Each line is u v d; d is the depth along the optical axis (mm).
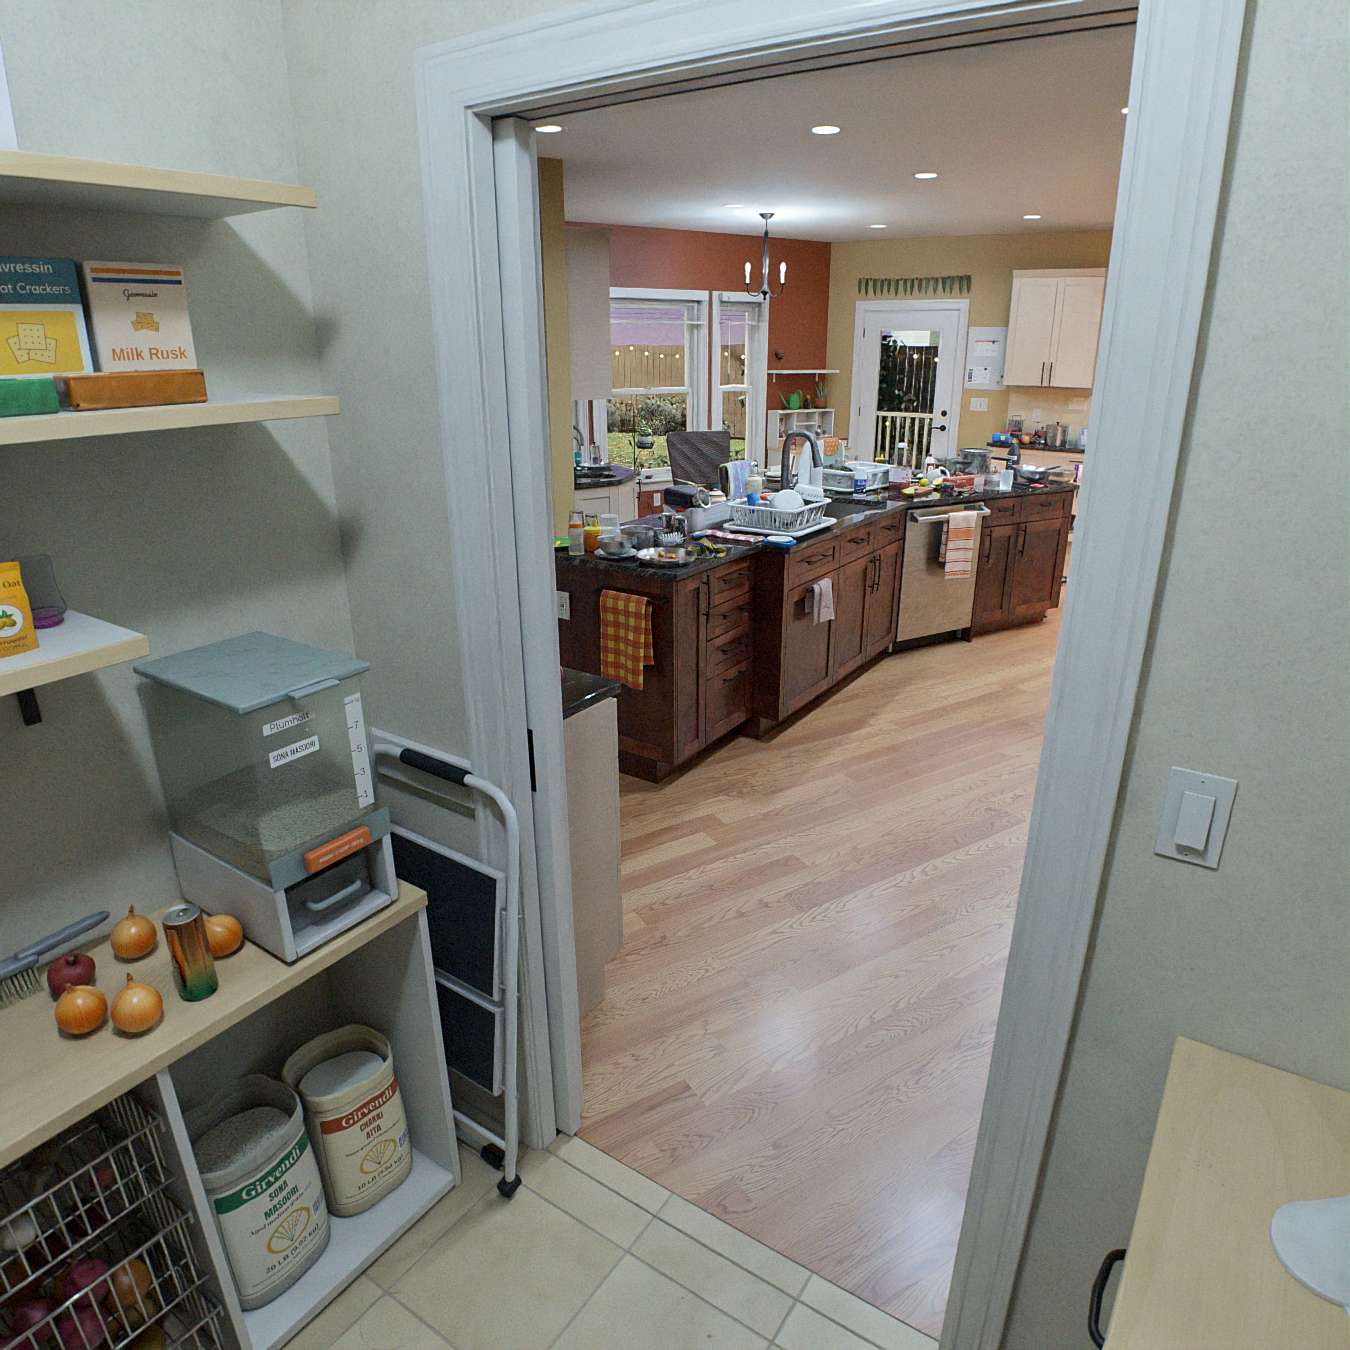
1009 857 3183
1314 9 761
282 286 1569
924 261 8369
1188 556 956
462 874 1778
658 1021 2412
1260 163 819
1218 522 930
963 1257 1402
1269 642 935
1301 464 873
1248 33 794
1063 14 897
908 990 2525
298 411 1345
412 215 1428
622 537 3616
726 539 3871
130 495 1425
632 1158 1994
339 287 1571
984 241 8027
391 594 1736
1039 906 1158
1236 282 859
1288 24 775
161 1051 1267
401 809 1931
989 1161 1317
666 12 1081
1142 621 980
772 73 1127
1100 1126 1212
